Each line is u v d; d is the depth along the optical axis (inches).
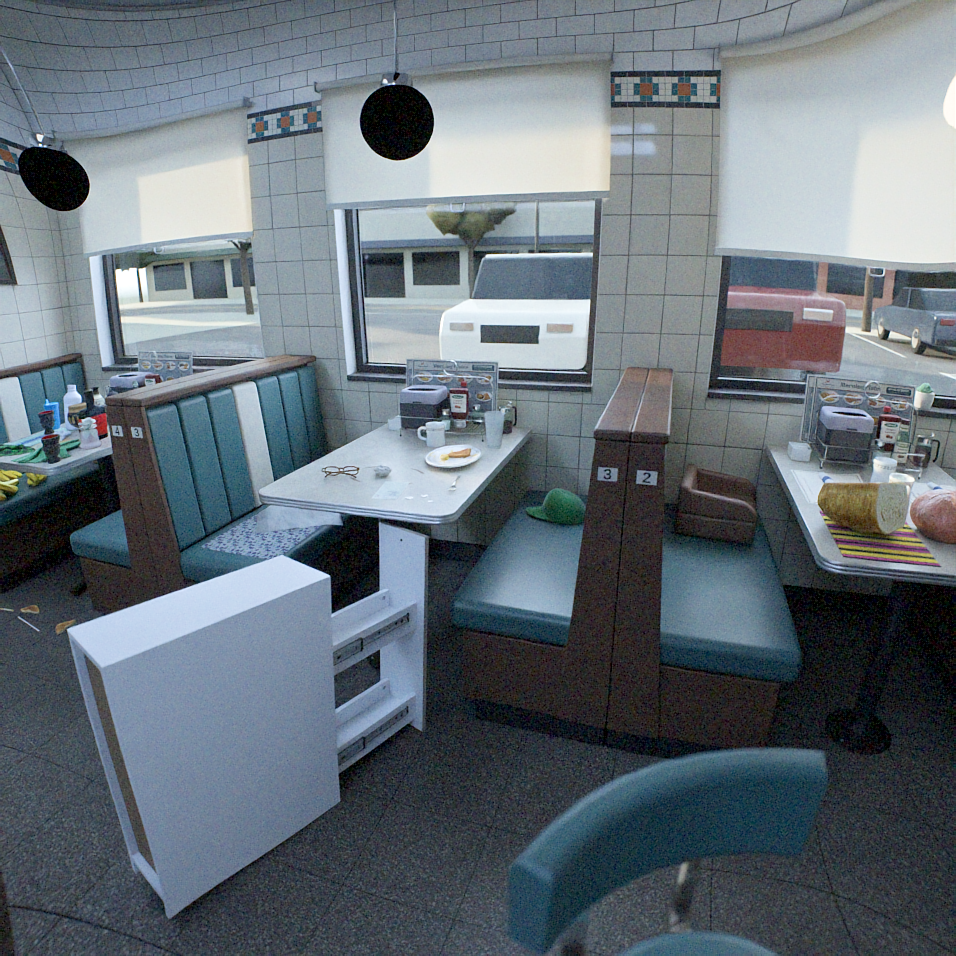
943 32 74.16
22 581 113.76
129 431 80.79
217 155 110.03
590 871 19.20
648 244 93.76
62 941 51.50
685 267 93.21
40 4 112.07
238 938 50.32
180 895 50.85
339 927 52.01
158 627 48.25
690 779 20.60
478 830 63.53
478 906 54.66
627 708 70.58
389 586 75.76
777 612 70.43
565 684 72.19
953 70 74.63
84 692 47.97
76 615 103.58
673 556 84.81
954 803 63.30
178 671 47.59
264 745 56.53
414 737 76.94
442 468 87.13
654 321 97.34
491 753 74.21
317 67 99.43
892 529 60.85
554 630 70.40
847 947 49.91
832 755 70.65
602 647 68.86
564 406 106.66
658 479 60.29
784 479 81.15
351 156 102.58
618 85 86.78
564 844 18.19
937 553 58.38
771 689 64.53
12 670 86.94
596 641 68.84
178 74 107.58
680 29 81.14
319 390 121.37
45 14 112.46
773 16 77.67
